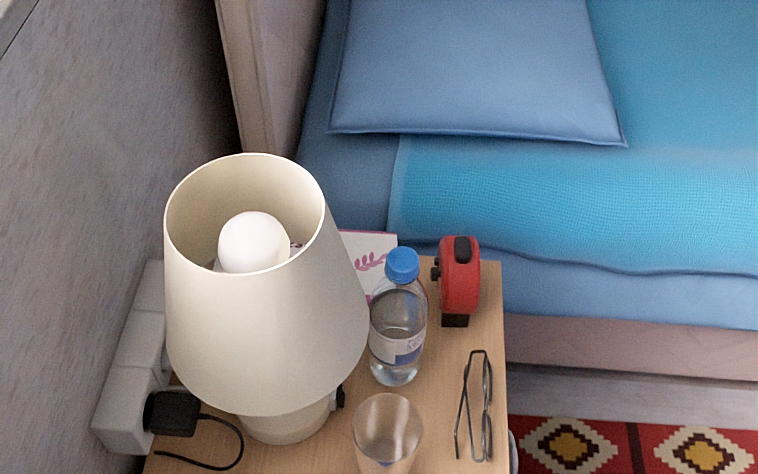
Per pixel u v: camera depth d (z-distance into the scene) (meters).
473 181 1.003
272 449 0.771
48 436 0.579
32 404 0.549
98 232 0.646
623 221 0.997
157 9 0.754
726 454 1.336
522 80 1.013
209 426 0.786
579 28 1.102
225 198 0.628
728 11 1.291
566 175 1.006
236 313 0.526
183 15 0.840
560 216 1.002
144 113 0.738
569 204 0.998
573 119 1.005
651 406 1.400
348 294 0.599
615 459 1.326
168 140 0.819
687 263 1.041
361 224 1.042
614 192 0.998
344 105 1.014
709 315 1.108
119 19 0.659
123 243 0.707
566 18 1.106
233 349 0.554
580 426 1.365
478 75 1.018
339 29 1.243
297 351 0.568
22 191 0.512
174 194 0.551
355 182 1.024
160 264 0.774
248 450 0.770
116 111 0.667
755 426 1.378
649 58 1.202
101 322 0.668
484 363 0.797
